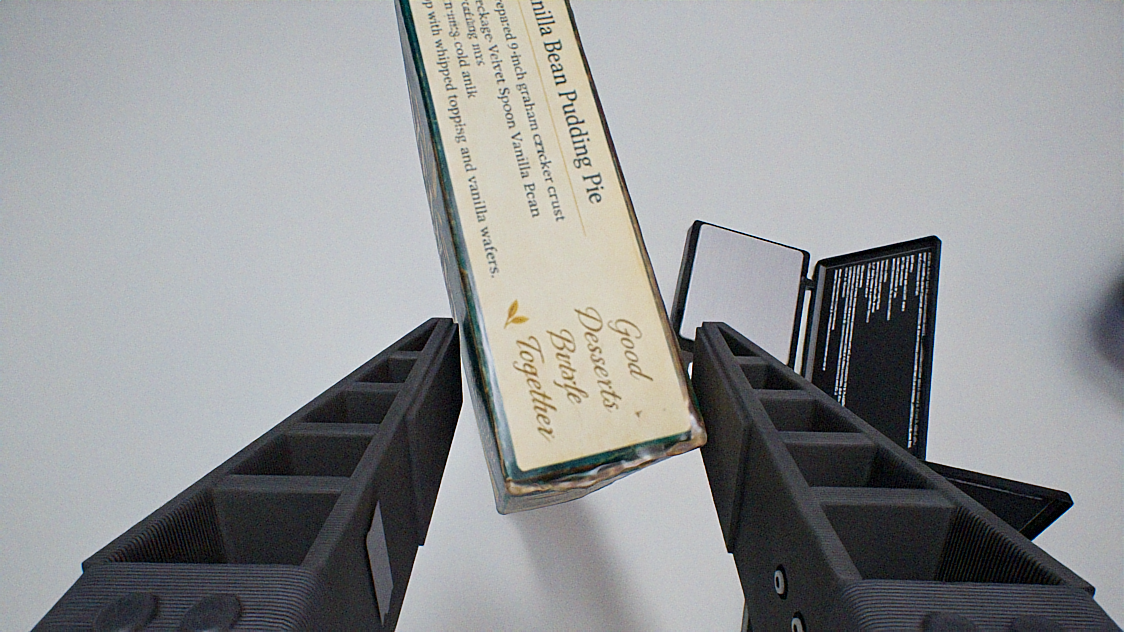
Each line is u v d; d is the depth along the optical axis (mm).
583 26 458
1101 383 430
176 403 356
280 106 412
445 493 360
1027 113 485
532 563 356
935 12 501
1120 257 460
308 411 88
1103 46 513
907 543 73
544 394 108
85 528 334
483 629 344
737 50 469
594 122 123
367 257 392
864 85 474
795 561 70
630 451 108
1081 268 453
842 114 464
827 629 61
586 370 110
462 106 121
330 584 62
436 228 142
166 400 355
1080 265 454
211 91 409
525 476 103
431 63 123
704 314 392
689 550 368
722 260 403
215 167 395
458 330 123
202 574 59
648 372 111
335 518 67
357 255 391
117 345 360
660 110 446
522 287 112
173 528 68
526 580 353
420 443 93
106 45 408
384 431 83
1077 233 461
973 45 497
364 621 72
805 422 95
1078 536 399
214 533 74
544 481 104
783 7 485
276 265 383
